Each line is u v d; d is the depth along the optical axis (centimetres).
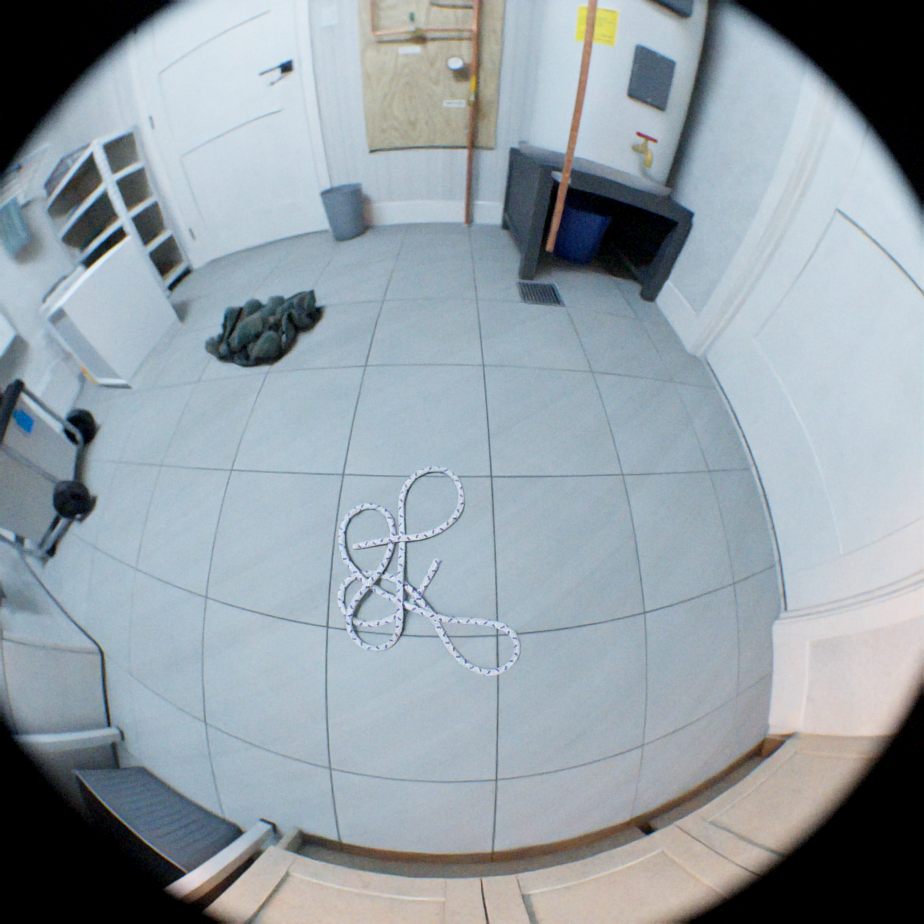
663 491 57.3
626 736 32.3
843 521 26.4
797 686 20.9
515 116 73.0
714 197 48.4
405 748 33.4
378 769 30.7
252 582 46.4
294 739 31.8
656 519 54.2
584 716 35.8
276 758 28.7
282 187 96.2
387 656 42.1
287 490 56.1
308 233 124.9
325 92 56.0
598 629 44.1
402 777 30.1
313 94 54.8
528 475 59.1
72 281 49.8
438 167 98.3
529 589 48.4
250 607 43.9
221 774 22.7
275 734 31.7
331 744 32.5
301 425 63.8
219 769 23.3
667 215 62.2
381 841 20.4
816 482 36.4
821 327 30.7
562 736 34.1
